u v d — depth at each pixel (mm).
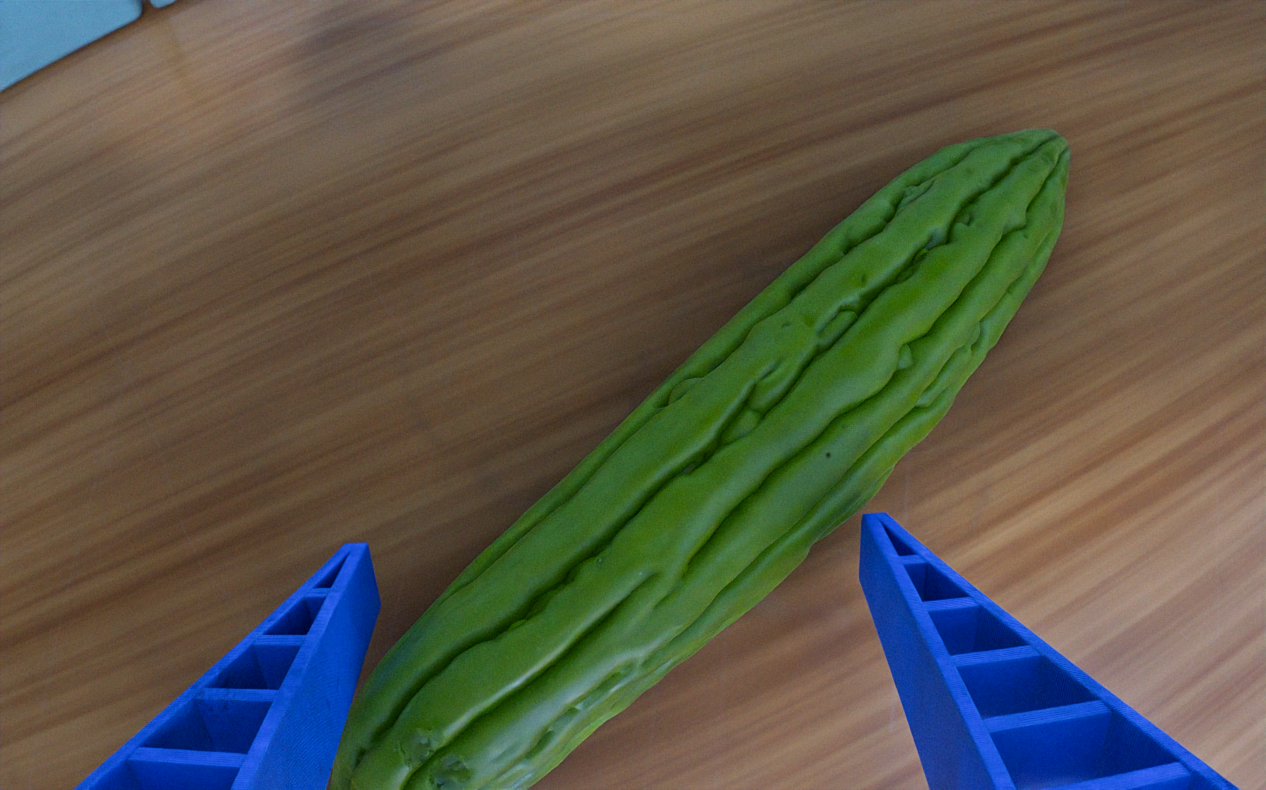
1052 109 214
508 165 205
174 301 194
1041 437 187
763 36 218
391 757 136
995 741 103
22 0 192
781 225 201
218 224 200
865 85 214
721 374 151
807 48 217
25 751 161
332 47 216
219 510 179
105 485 180
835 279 156
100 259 197
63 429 184
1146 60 222
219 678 122
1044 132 192
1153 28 226
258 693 118
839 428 149
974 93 215
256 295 194
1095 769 106
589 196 203
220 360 189
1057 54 220
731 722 169
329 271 196
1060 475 185
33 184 204
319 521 179
